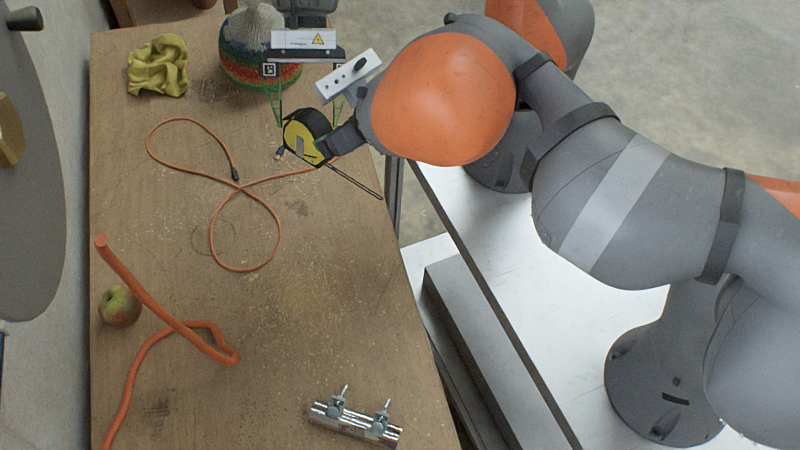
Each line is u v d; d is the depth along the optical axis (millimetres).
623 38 3054
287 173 1398
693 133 2735
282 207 1356
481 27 652
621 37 3058
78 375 1166
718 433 1191
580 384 1241
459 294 1972
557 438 1743
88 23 1761
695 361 1035
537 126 1363
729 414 562
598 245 571
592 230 568
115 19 2158
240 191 1373
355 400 1136
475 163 1483
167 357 1163
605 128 584
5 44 633
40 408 974
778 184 548
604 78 2896
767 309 536
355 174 1413
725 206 535
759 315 540
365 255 1300
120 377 1138
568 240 587
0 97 566
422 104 594
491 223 1439
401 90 611
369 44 2946
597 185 561
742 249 537
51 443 988
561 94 635
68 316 1174
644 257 560
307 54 966
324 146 819
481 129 601
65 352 1124
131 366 1137
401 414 1126
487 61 618
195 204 1349
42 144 688
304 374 1157
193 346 1177
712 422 1139
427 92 589
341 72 785
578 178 567
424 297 2075
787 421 524
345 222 1342
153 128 1453
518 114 1352
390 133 663
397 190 1833
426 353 1191
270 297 1239
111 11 2114
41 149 682
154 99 1508
